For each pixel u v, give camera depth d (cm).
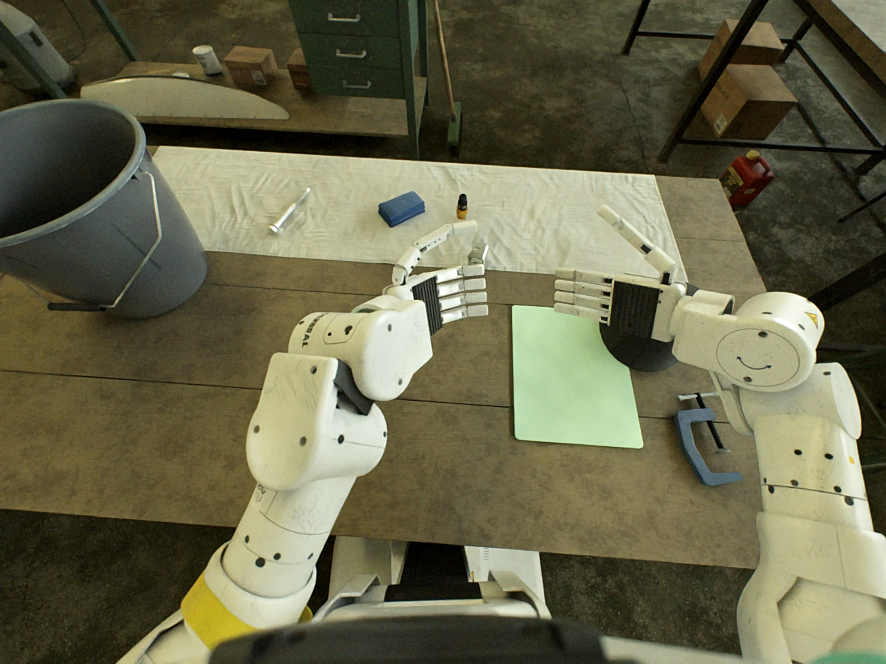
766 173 182.0
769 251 184.8
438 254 78.1
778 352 34.4
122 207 50.7
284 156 92.7
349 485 32.6
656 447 59.4
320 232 80.6
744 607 35.4
